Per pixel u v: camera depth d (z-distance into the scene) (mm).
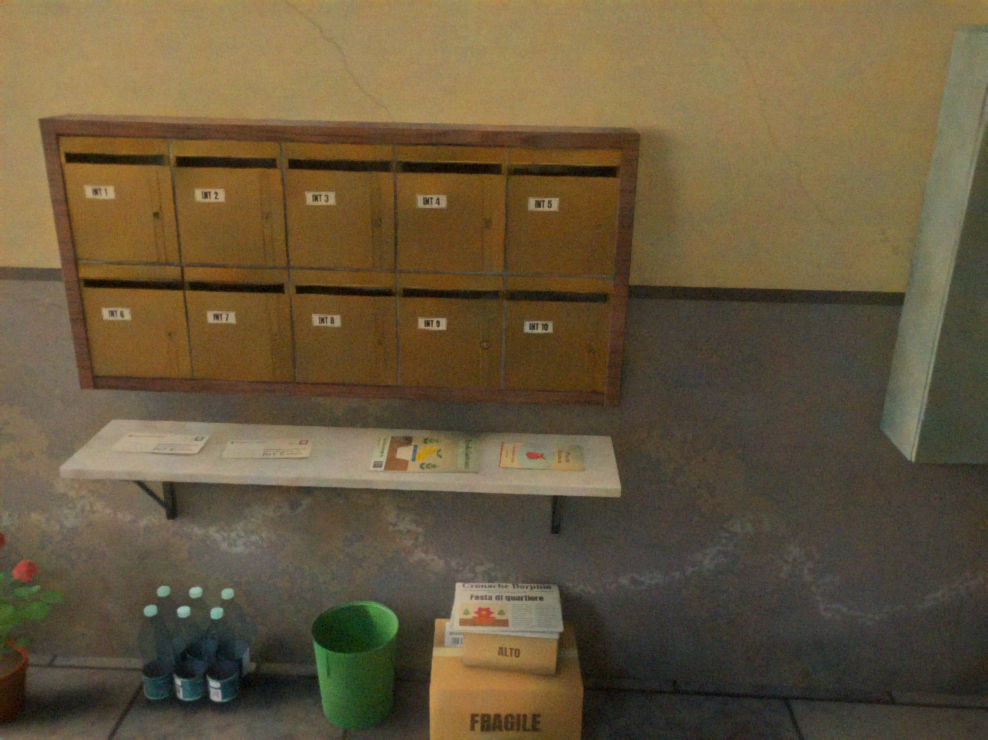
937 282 2090
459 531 2561
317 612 2678
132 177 2104
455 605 2438
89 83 2173
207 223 2134
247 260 2161
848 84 2099
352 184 2087
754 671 2683
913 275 2218
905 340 2251
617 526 2533
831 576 2559
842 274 2255
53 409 2481
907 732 2525
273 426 2453
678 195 2204
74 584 2679
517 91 2136
